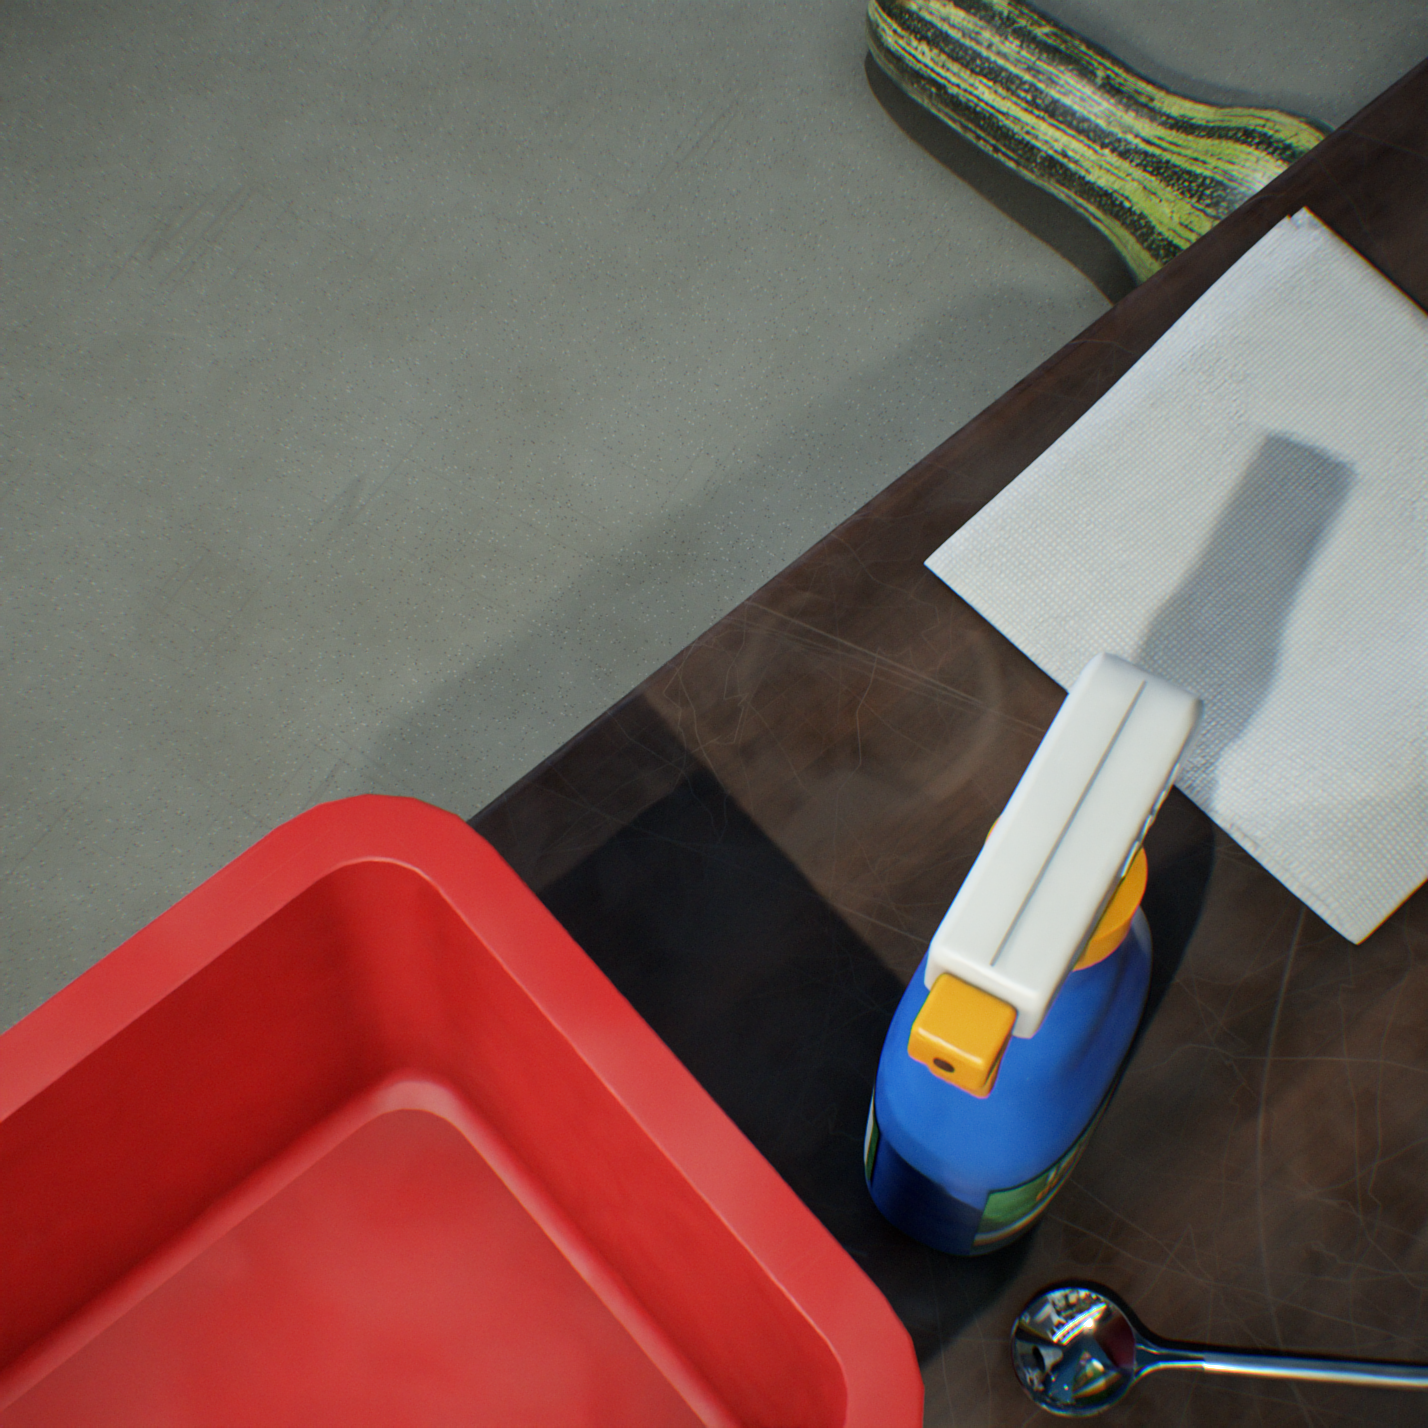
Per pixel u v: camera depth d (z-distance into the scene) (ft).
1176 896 2.573
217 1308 2.418
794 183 6.804
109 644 6.349
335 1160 2.466
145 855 6.158
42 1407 2.387
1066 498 2.706
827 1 7.005
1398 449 2.727
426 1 7.010
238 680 6.315
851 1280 2.046
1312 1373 2.390
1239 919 2.564
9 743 6.259
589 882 2.580
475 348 6.635
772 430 6.549
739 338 6.642
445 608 6.380
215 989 2.177
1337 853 2.544
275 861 2.170
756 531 6.450
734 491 6.489
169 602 6.388
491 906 2.156
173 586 6.403
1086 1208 2.464
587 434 6.547
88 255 6.736
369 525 6.460
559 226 6.761
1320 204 2.852
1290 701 2.619
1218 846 2.591
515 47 6.957
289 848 2.174
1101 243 6.737
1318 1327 2.424
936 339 6.639
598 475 6.506
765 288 6.693
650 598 6.387
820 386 6.593
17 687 6.310
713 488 6.492
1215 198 6.208
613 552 6.431
